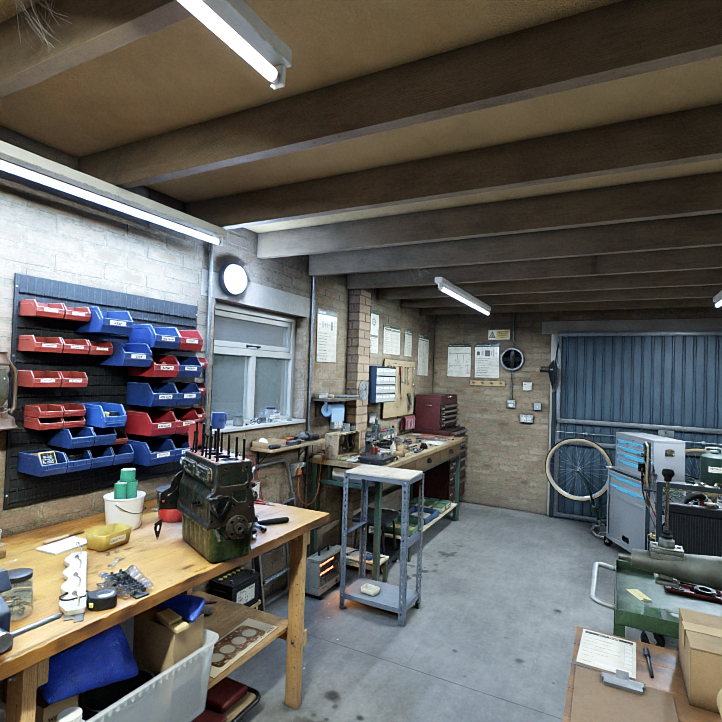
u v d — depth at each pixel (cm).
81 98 163.6
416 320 572.7
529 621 312.1
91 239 217.0
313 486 374.7
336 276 407.2
